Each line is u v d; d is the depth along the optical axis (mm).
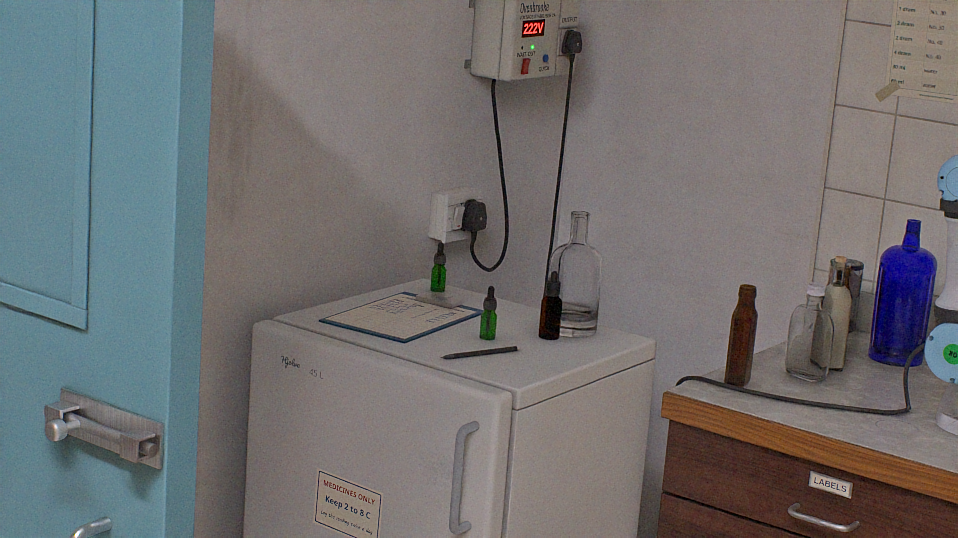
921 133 3046
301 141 2846
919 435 2615
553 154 3455
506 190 3349
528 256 3458
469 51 3163
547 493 2610
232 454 2867
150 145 1447
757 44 3206
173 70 1418
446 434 2515
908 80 3045
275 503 2740
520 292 3461
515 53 3118
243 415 2869
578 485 2680
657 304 3417
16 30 1524
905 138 3065
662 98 3340
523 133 3356
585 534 2729
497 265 3265
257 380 2723
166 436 1489
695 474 2739
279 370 2691
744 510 2696
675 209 3361
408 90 3044
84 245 1508
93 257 1509
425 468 2548
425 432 2537
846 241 3161
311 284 2940
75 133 1493
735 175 3273
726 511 2725
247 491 2773
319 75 2849
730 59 3243
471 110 3205
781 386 2800
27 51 1520
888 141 3084
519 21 3108
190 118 1434
